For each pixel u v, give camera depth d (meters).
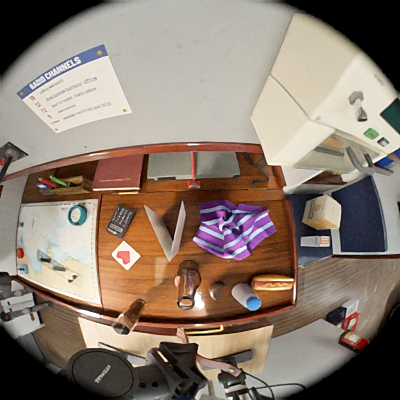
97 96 0.118
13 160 0.169
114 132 0.190
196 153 0.477
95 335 0.287
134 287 0.368
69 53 0.051
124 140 0.214
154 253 0.405
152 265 0.393
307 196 0.827
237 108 0.159
